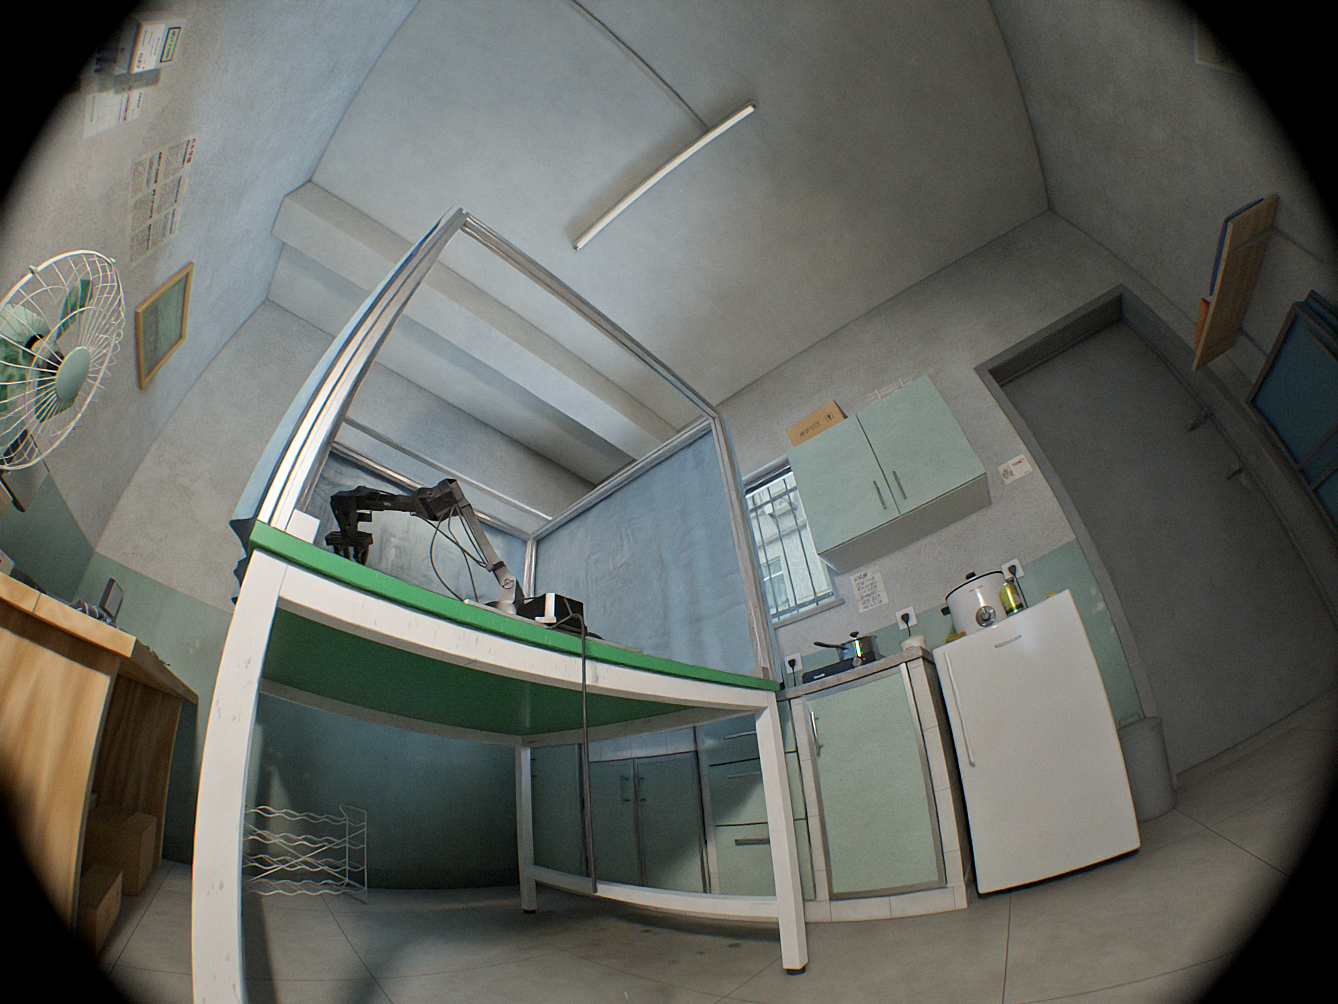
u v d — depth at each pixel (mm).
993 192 1718
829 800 1151
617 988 668
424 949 753
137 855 407
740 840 1228
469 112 1388
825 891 1010
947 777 964
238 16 308
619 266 2222
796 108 1495
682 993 634
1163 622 1004
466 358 2602
